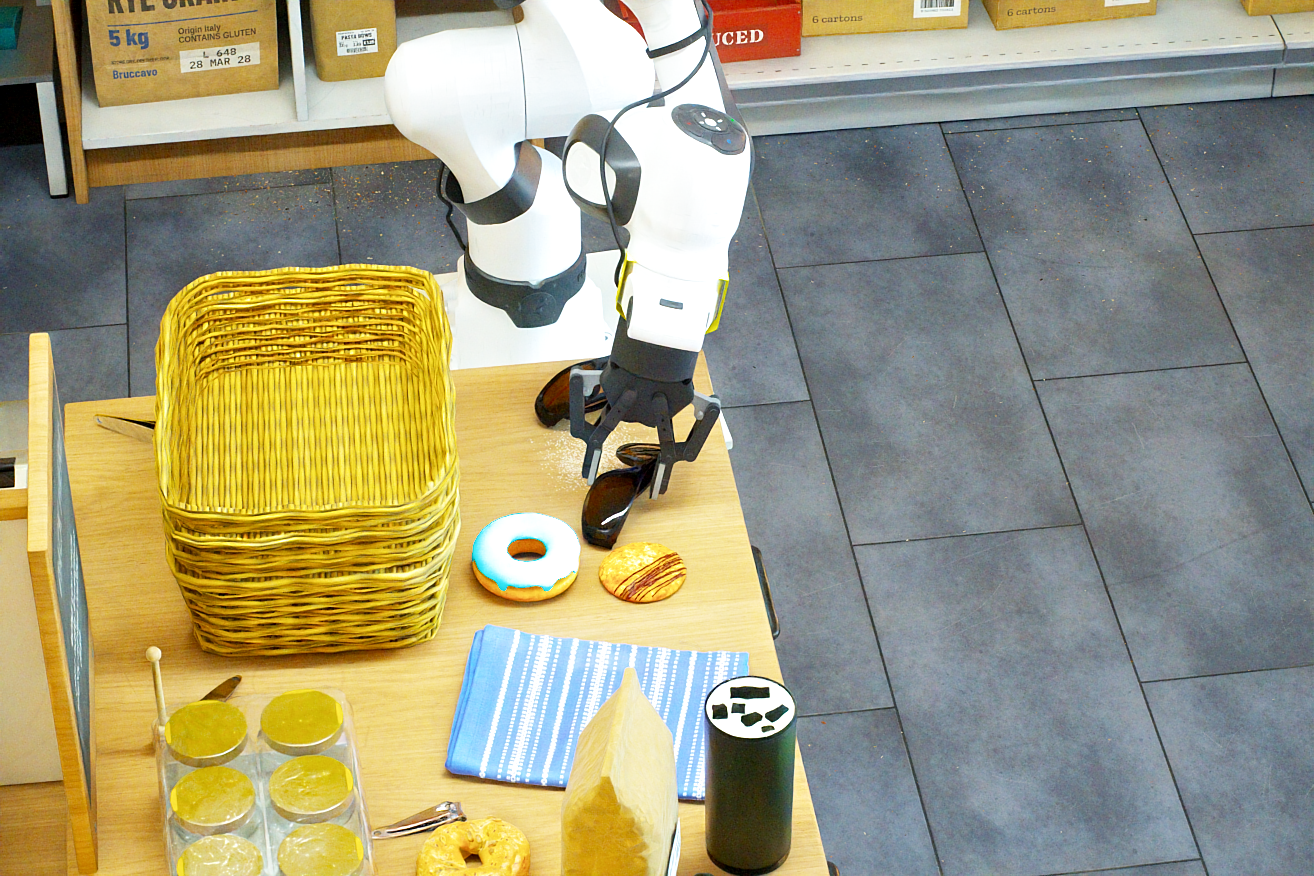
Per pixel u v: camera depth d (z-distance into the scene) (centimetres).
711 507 309.2
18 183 499.7
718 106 305.2
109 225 491.2
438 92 321.8
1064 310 474.7
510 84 322.3
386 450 303.4
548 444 316.3
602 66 323.3
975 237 488.2
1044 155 504.4
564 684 289.4
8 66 485.1
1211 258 484.3
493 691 288.2
